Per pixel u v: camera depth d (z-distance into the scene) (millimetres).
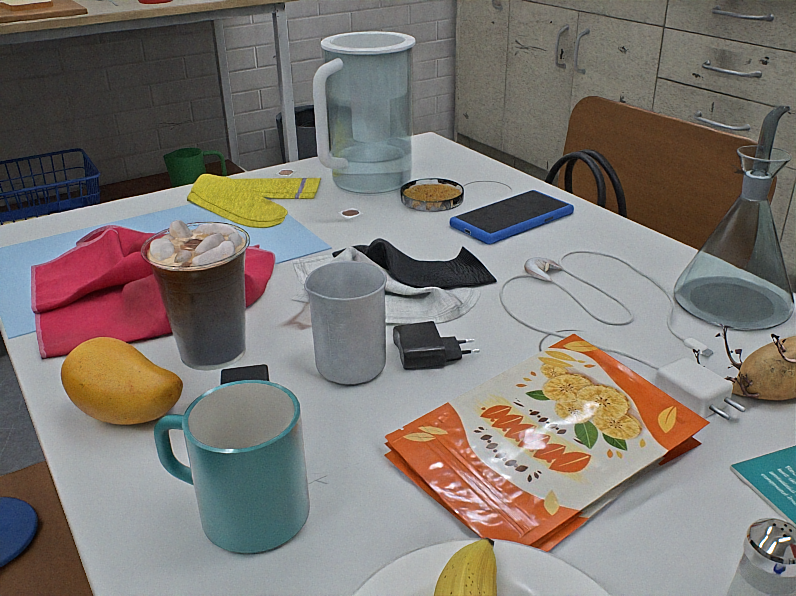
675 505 579
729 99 2147
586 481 578
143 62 2562
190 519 577
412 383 720
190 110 2711
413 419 674
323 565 537
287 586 522
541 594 496
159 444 566
